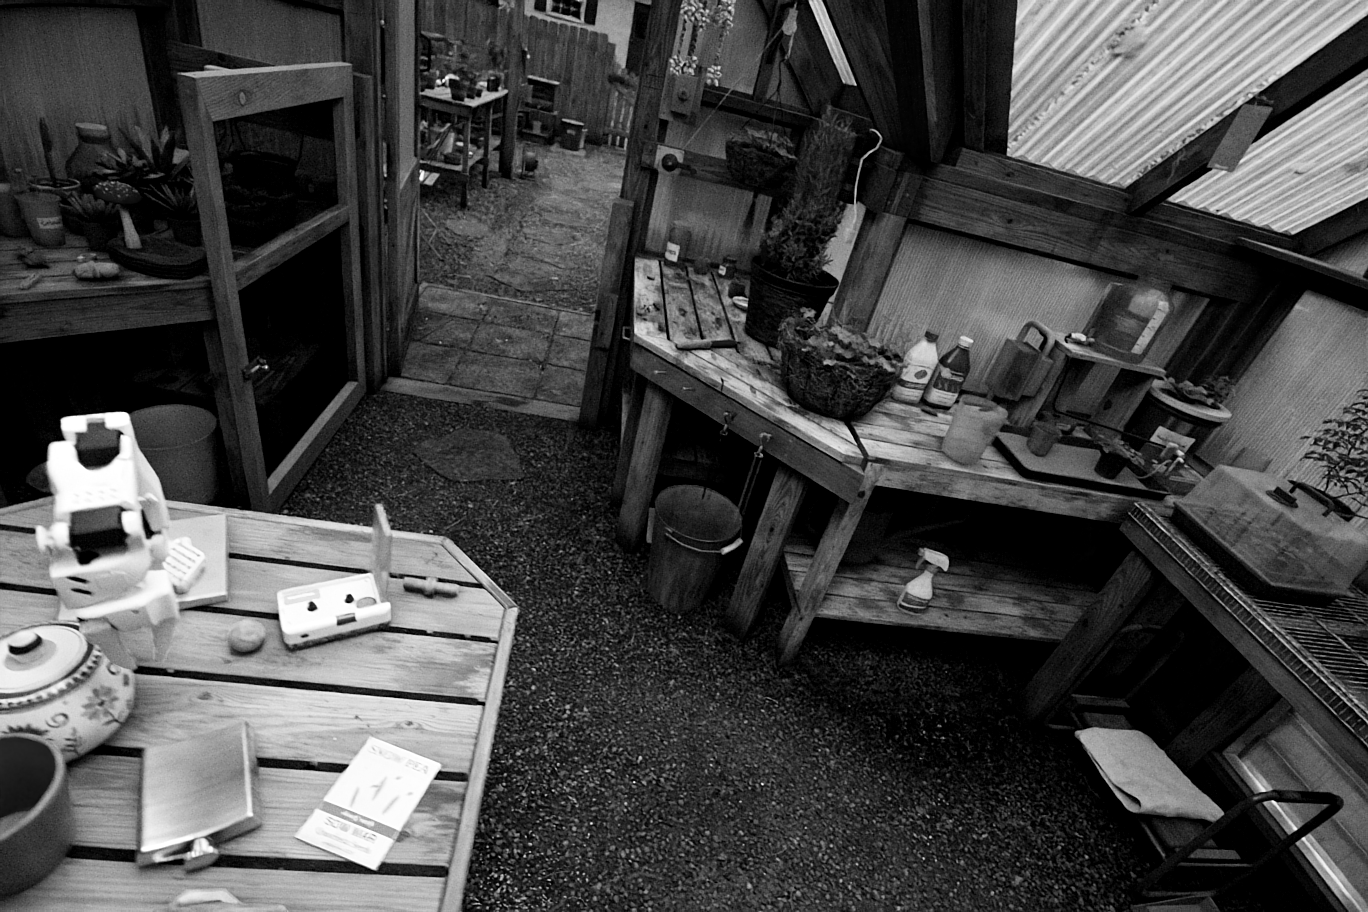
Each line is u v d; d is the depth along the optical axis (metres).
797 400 1.710
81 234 1.643
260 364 1.746
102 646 0.562
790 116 2.329
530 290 4.170
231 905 0.497
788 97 2.355
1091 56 1.412
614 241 2.444
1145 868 1.687
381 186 2.380
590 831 1.450
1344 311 1.735
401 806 0.635
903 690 2.019
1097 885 1.615
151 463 1.783
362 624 0.783
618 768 1.594
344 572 0.869
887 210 1.702
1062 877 1.612
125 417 0.624
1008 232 1.757
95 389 1.884
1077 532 2.413
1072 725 2.065
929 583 1.902
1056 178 1.697
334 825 0.606
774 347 2.044
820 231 1.846
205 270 1.636
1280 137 1.563
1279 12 1.253
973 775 1.817
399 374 2.918
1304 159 1.606
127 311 1.507
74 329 1.448
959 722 1.965
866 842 1.578
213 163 1.421
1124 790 1.654
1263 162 1.633
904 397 1.900
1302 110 1.360
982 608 2.067
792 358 1.653
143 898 0.527
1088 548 2.325
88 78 1.854
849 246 2.044
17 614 0.707
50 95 1.733
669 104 2.270
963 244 1.836
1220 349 2.000
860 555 2.080
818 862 1.510
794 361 1.654
